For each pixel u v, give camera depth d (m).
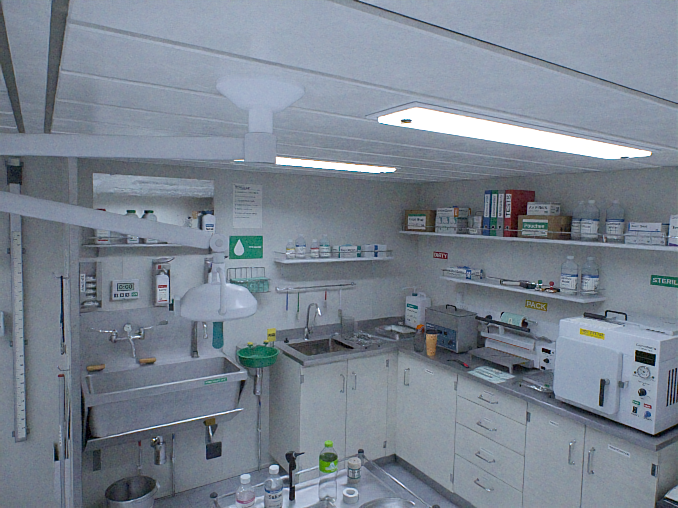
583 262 2.841
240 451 3.325
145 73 1.002
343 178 3.626
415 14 0.680
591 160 2.243
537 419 2.458
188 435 3.118
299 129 1.614
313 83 1.048
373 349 3.260
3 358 2.547
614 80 0.973
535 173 2.922
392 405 3.422
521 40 0.769
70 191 2.130
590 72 0.924
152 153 1.081
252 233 3.260
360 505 1.595
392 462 3.546
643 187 2.552
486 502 2.751
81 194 2.690
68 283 2.327
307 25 0.728
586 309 2.830
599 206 2.754
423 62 0.889
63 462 2.249
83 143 1.082
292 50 0.841
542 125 1.448
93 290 2.712
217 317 1.321
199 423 2.834
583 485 2.254
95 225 1.283
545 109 1.240
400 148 2.001
